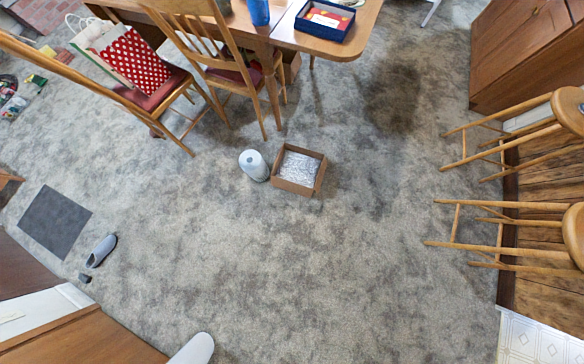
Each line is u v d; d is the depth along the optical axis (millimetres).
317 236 1049
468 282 954
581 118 588
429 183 1141
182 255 1023
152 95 810
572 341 840
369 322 907
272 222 1077
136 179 1176
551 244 791
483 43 1291
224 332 900
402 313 917
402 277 972
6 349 549
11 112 1402
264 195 1130
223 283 975
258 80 828
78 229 1069
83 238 1054
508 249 626
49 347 636
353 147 1229
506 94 1096
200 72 817
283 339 889
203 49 1564
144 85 757
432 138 1246
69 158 1237
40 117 1370
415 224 1062
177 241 1048
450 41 1572
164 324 910
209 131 1285
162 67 782
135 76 707
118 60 626
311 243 1037
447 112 1315
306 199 1119
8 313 657
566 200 793
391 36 1590
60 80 1501
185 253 1026
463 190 1123
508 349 846
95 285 969
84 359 665
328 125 1288
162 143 1261
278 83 1417
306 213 1092
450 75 1436
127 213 1104
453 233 880
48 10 1671
